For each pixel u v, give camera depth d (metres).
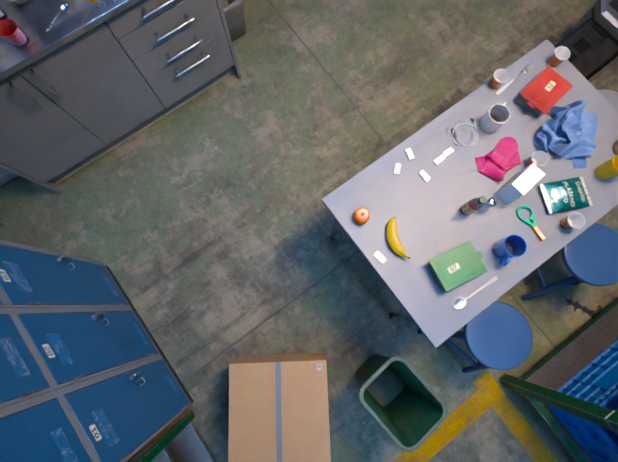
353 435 2.024
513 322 1.707
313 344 2.114
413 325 2.137
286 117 2.385
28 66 1.525
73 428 1.133
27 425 1.000
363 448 2.012
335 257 2.211
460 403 2.058
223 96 2.412
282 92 2.419
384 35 2.503
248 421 1.760
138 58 1.815
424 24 2.520
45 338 1.276
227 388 2.067
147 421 1.497
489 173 1.520
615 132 1.575
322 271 2.195
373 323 2.138
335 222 1.819
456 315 1.426
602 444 1.646
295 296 2.166
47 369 1.194
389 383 2.072
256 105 2.401
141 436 1.402
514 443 2.022
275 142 2.352
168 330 2.126
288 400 1.769
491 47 2.488
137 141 2.349
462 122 1.581
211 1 1.804
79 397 1.239
